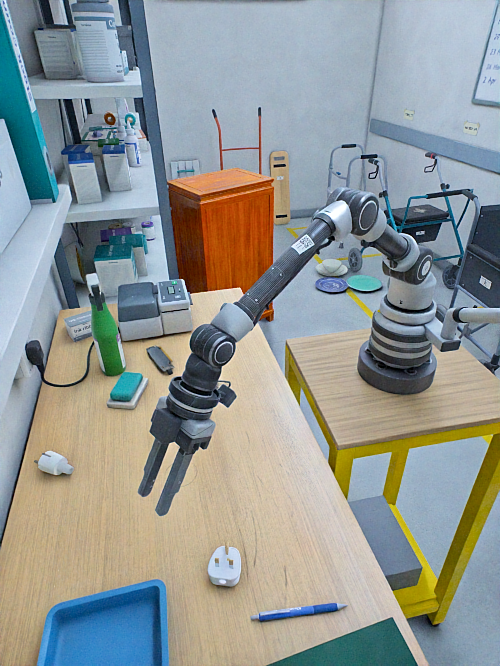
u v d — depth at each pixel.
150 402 1.018
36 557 0.716
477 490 1.100
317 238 0.614
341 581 0.676
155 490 0.816
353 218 0.634
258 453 0.886
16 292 0.365
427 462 1.992
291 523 0.756
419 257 0.823
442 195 2.887
